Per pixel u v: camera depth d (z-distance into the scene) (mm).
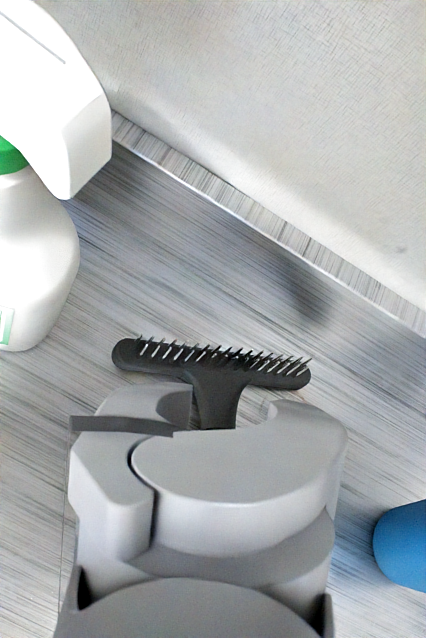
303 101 271
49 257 268
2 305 270
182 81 291
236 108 291
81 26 287
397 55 233
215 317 396
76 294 366
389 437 415
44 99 167
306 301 373
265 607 111
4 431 324
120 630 103
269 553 134
